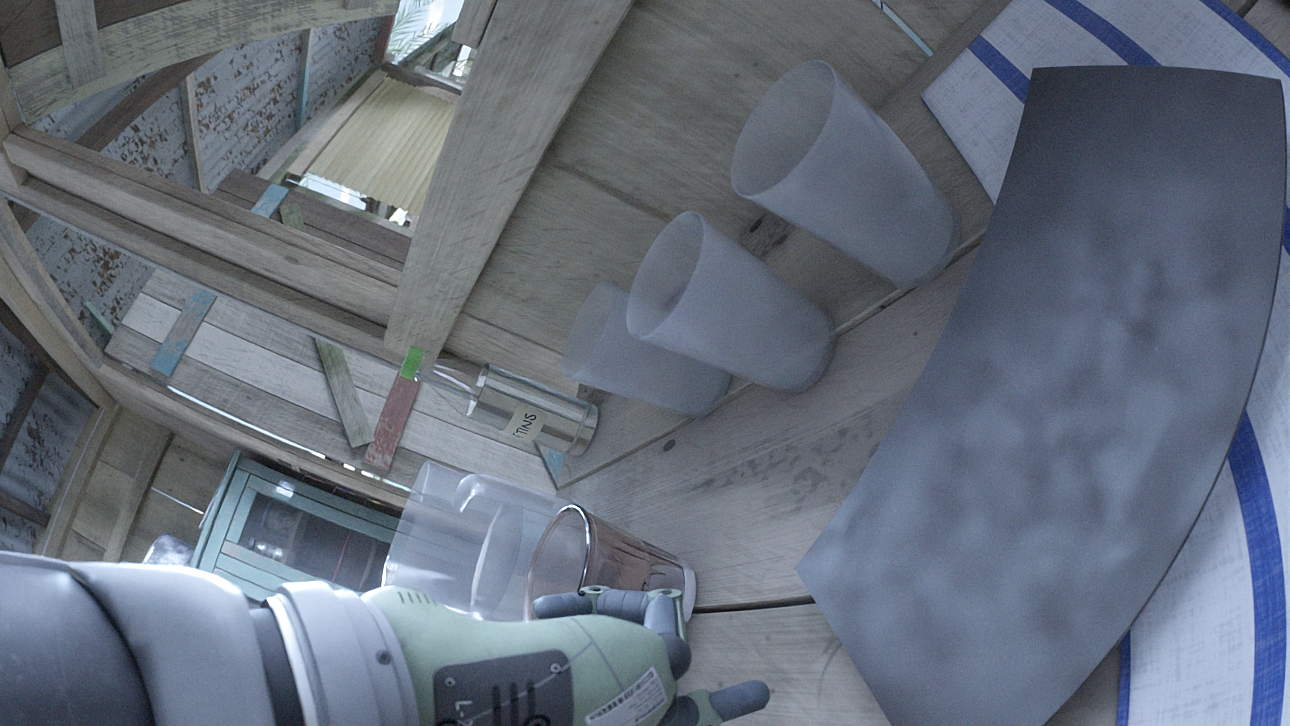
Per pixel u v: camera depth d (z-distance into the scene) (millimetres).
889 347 229
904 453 179
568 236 485
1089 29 108
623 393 539
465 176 406
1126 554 70
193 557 1341
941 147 218
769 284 357
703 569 306
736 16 270
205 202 554
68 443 1624
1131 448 79
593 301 560
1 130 425
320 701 93
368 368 1651
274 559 1481
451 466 1624
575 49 292
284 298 654
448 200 433
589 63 299
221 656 88
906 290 230
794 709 188
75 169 484
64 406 1594
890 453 187
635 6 283
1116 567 72
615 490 470
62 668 59
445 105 3351
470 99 340
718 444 349
